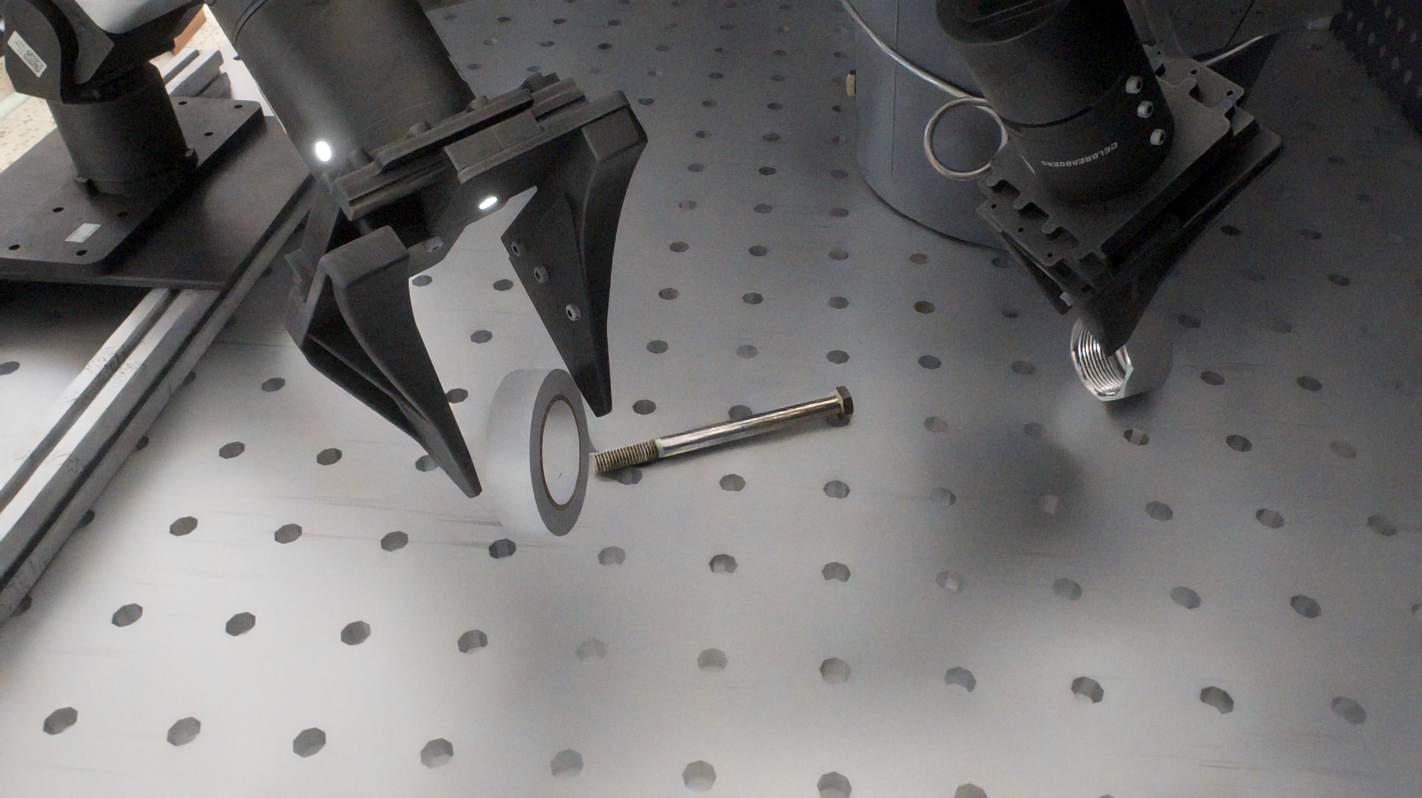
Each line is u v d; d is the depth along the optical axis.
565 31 0.921
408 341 0.316
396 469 0.513
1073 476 0.508
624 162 0.324
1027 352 0.581
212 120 0.693
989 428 0.534
